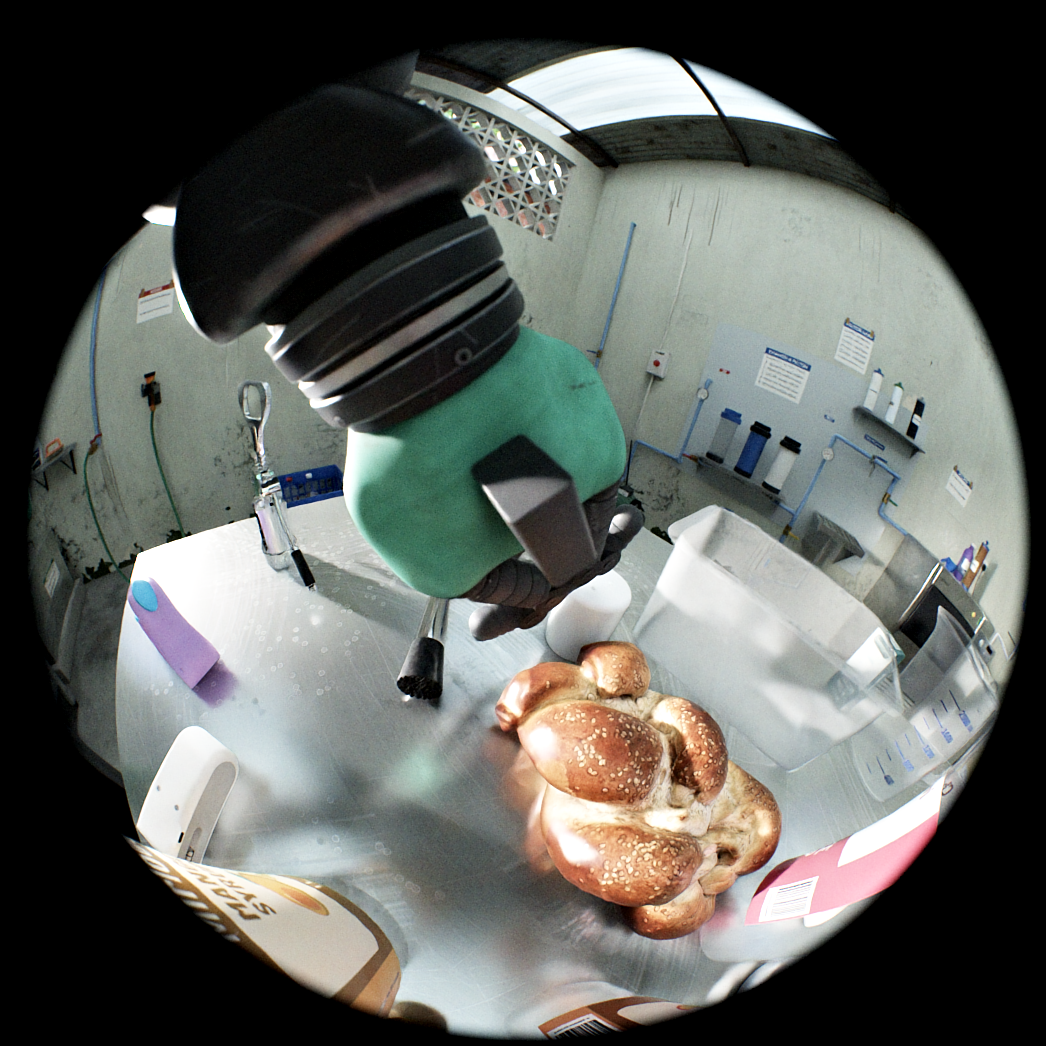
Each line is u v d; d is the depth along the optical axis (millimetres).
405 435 60
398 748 162
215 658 146
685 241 1373
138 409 607
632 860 85
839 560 1262
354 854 98
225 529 273
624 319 1920
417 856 109
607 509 114
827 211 574
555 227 1620
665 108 496
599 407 86
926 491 806
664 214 1358
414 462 63
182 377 740
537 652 255
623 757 124
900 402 817
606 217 1641
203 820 57
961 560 557
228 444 1091
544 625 283
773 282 1125
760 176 733
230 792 92
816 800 138
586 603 219
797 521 1492
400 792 139
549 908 93
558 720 149
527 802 151
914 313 498
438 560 82
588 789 120
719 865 90
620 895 75
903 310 557
